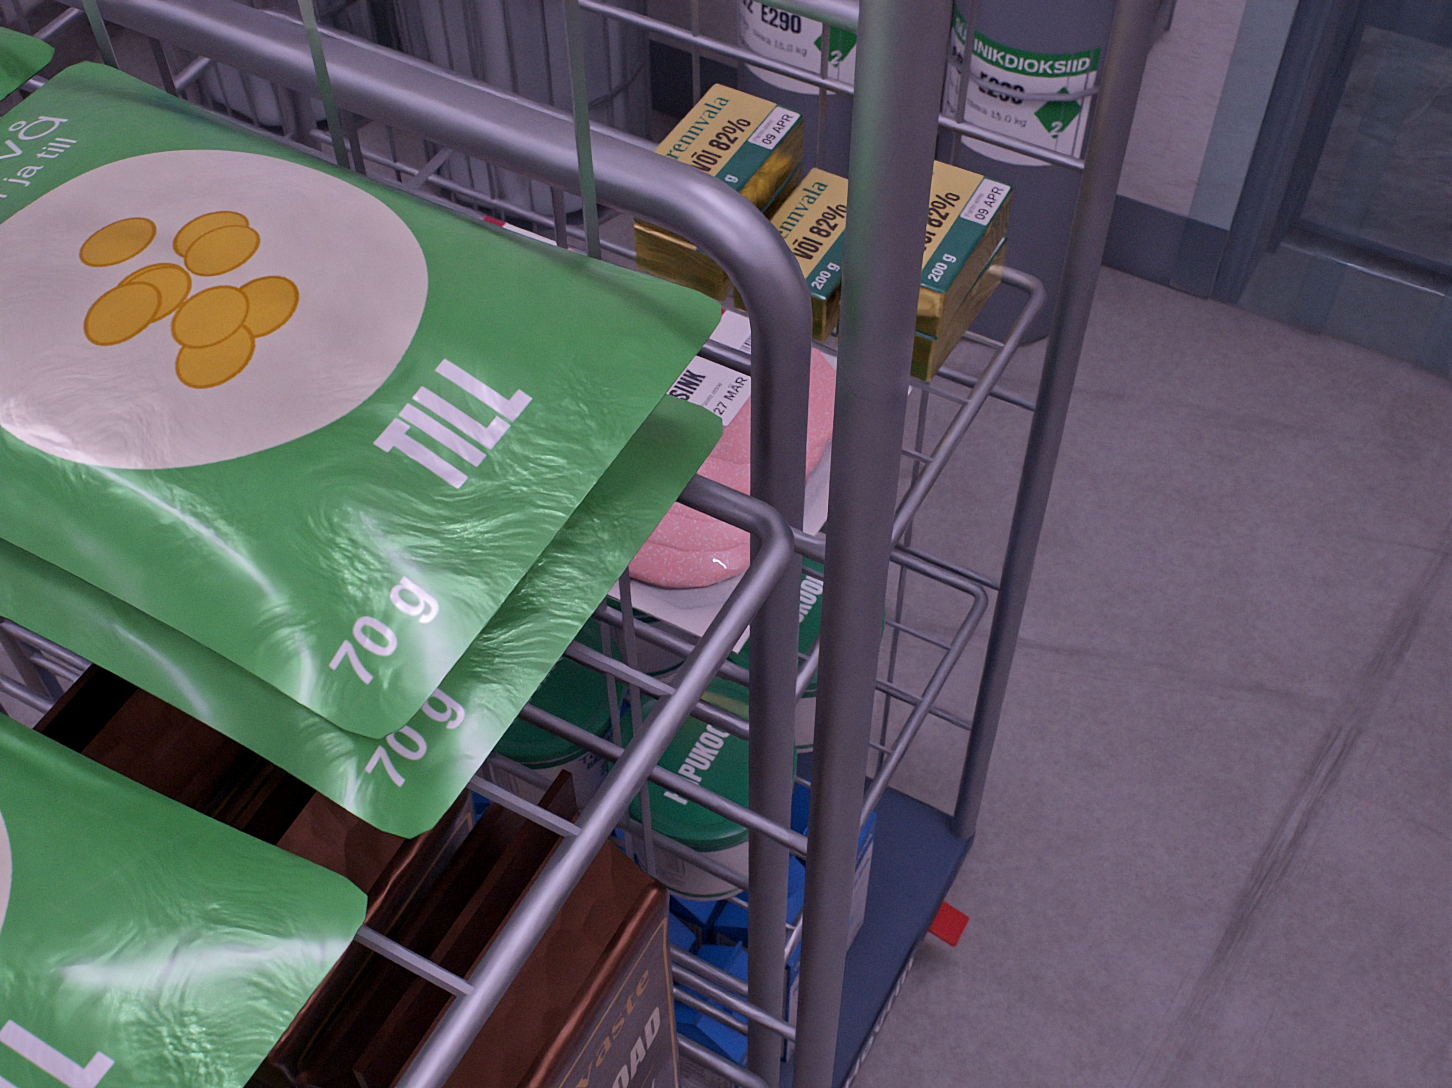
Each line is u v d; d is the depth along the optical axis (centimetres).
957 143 100.0
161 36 61.8
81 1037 37.6
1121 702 185.2
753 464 62.6
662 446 49.4
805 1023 81.7
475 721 43.8
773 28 197.9
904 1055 161.1
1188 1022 163.0
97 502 41.0
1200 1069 160.1
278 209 46.1
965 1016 163.5
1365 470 205.2
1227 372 215.4
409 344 43.2
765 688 73.5
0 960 38.0
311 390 42.2
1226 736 182.5
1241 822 176.1
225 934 39.7
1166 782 179.0
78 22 253.2
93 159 48.1
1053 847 174.5
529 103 113.0
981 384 96.9
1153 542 198.8
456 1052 41.3
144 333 42.8
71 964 38.4
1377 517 200.8
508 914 61.5
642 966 65.8
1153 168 213.1
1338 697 185.4
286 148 49.6
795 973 131.1
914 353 95.6
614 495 48.1
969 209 95.2
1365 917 169.5
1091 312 222.3
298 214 46.1
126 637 44.9
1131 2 86.8
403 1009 56.4
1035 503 118.3
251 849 41.7
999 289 210.0
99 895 39.5
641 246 101.0
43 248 45.1
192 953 39.3
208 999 38.9
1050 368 108.2
